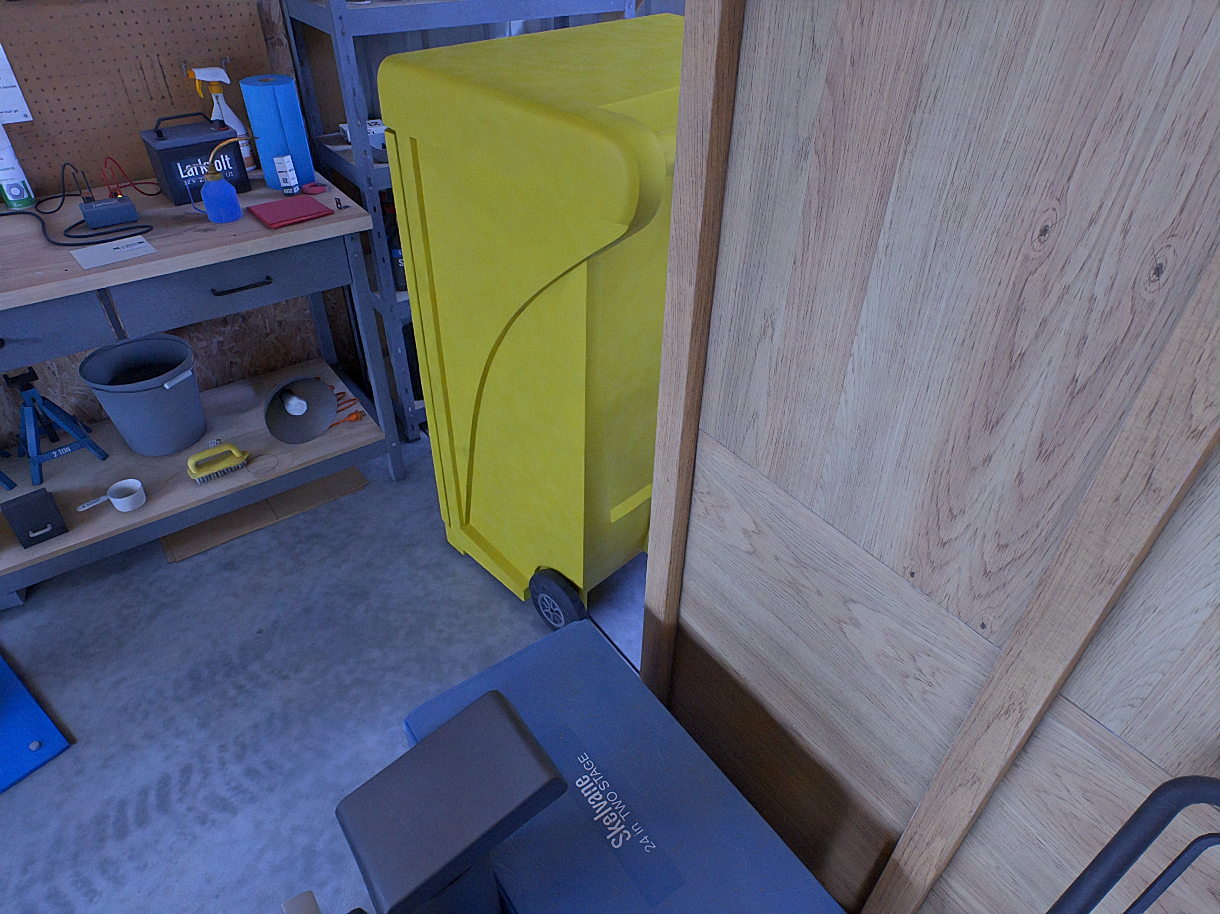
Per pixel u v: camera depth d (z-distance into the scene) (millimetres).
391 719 1796
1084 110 613
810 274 907
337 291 2639
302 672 1894
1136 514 656
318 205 1953
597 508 1723
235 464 2167
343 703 1827
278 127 1967
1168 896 812
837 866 1339
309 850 1558
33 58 1852
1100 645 770
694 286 1032
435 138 1413
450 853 792
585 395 1493
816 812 1332
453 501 2087
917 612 961
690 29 873
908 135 743
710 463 1217
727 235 998
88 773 1677
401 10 1919
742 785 1524
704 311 1069
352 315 2659
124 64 1960
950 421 821
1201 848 593
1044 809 909
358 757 1719
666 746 1204
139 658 1917
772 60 842
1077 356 687
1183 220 585
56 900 1475
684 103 923
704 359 1124
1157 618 713
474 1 2012
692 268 1020
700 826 1106
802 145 850
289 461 2227
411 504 2388
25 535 1916
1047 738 868
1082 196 637
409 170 1522
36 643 1947
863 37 745
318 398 2329
